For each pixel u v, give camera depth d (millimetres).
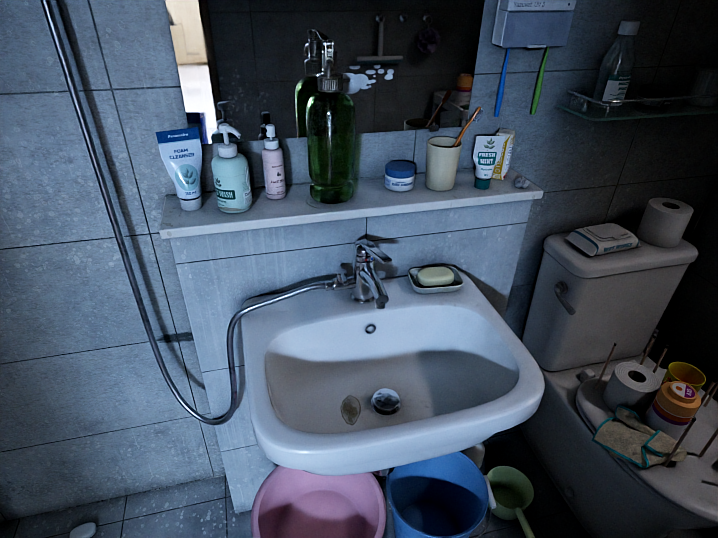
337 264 1018
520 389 795
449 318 1003
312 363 977
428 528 1391
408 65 956
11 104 827
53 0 763
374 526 1127
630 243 1207
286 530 1187
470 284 1050
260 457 1310
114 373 1200
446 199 986
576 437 1301
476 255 1103
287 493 1236
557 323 1287
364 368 1005
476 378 967
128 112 880
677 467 1077
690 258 1226
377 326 986
